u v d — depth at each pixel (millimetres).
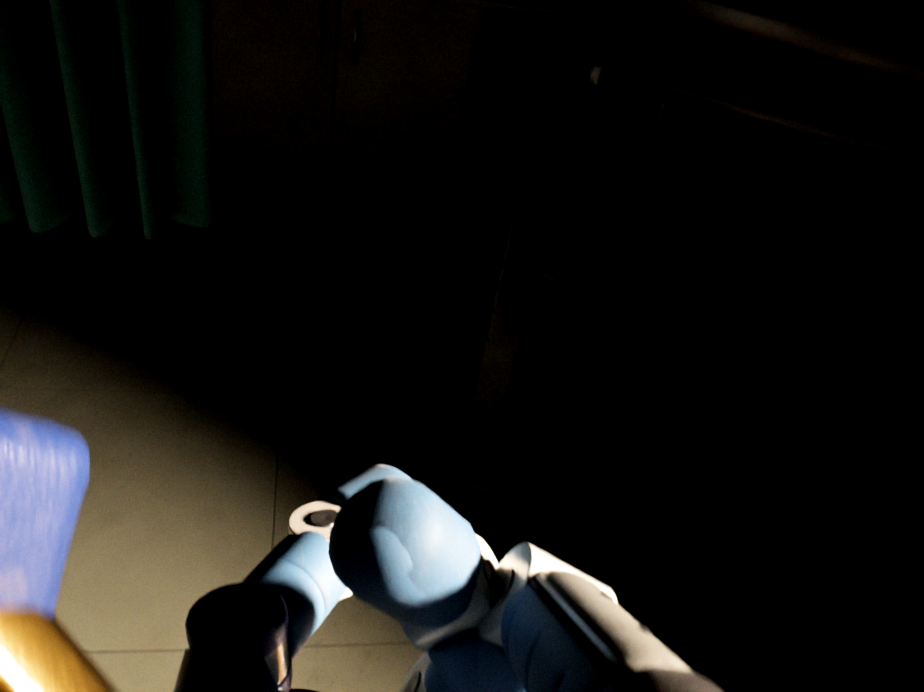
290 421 1716
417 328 2017
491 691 135
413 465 1680
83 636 1290
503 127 2511
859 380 2156
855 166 3250
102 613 1325
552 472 1469
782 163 1517
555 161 1053
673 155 1463
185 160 1568
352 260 2189
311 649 1340
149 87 1451
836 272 1242
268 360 1844
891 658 1506
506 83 2419
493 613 132
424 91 2250
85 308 1873
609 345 1777
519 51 2420
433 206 2468
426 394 1845
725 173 1442
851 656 1496
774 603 1509
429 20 2118
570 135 1025
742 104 912
